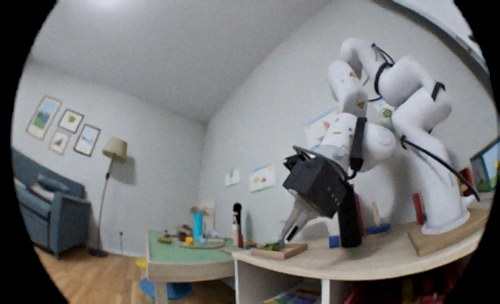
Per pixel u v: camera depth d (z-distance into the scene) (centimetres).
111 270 60.2
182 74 183.0
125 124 178.5
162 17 106.2
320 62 95.5
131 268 82.8
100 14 67.2
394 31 47.8
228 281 99.9
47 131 71.5
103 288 32.1
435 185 14.1
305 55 111.3
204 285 92.2
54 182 52.5
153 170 188.3
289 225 21.9
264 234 91.7
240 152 149.3
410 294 11.3
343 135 25.3
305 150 22.2
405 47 43.2
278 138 110.8
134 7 82.9
